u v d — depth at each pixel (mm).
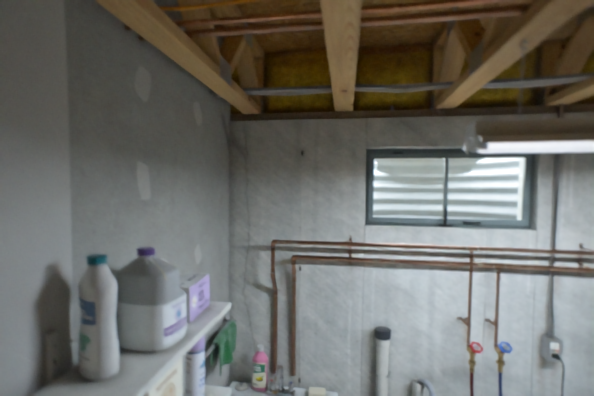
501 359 1622
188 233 1416
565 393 1697
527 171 1708
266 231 1894
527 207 1717
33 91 706
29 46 698
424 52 1811
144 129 1092
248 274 1924
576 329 1673
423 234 1762
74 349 827
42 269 734
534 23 861
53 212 757
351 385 1862
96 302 735
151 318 865
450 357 1772
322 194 1835
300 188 1852
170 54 1065
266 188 1882
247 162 1892
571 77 1360
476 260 1728
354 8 788
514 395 1733
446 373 1780
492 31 1088
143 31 913
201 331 1012
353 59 1092
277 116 1864
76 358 834
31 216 706
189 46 1031
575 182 1641
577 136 877
